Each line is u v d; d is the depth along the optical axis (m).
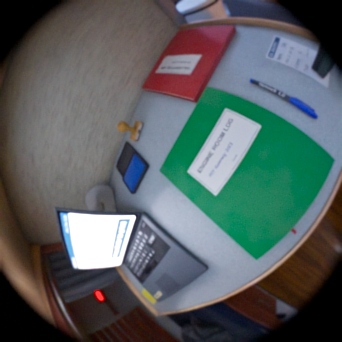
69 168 0.310
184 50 0.234
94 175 0.400
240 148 0.167
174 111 0.274
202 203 0.202
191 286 0.215
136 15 0.165
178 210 0.256
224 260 0.181
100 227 0.250
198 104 0.213
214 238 0.201
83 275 0.323
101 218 0.242
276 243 0.115
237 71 0.177
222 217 0.178
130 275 0.384
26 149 0.175
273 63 0.125
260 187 0.145
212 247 0.201
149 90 0.333
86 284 0.292
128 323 0.399
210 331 0.266
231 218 0.169
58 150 0.258
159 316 0.572
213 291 0.178
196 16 0.360
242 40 0.154
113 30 0.169
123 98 0.330
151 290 0.279
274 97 0.139
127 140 0.389
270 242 0.122
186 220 0.242
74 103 0.232
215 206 0.188
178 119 0.266
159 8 0.174
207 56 0.196
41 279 0.156
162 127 0.295
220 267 0.183
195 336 0.258
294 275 0.356
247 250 0.143
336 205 0.261
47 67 0.125
